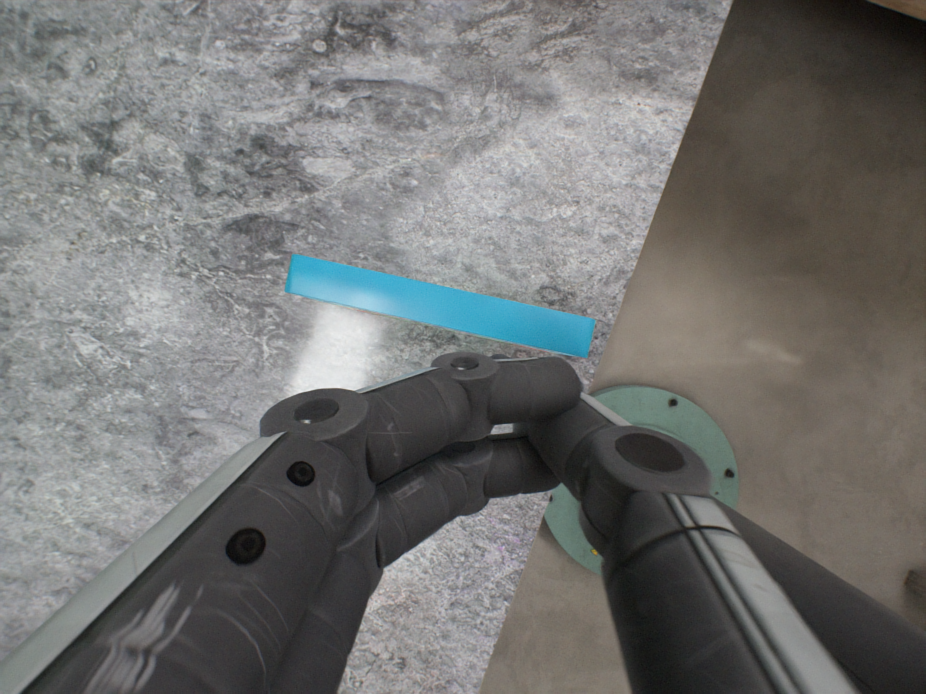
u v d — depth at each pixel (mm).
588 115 229
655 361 951
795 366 942
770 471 949
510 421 79
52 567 242
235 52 233
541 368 79
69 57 236
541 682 973
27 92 237
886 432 941
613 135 229
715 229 941
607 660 968
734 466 904
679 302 947
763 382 946
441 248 232
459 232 232
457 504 78
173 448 239
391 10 230
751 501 952
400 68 231
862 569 948
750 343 944
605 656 968
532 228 231
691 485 56
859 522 946
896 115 926
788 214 936
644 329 950
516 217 231
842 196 932
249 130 234
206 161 235
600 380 955
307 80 232
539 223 231
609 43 228
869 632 363
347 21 231
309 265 157
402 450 62
